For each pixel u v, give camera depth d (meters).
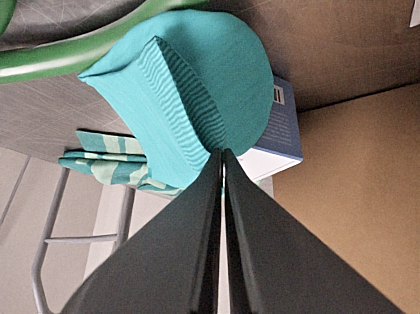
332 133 0.173
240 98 0.110
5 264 1.815
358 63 0.145
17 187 1.859
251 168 0.148
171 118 0.099
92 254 0.931
